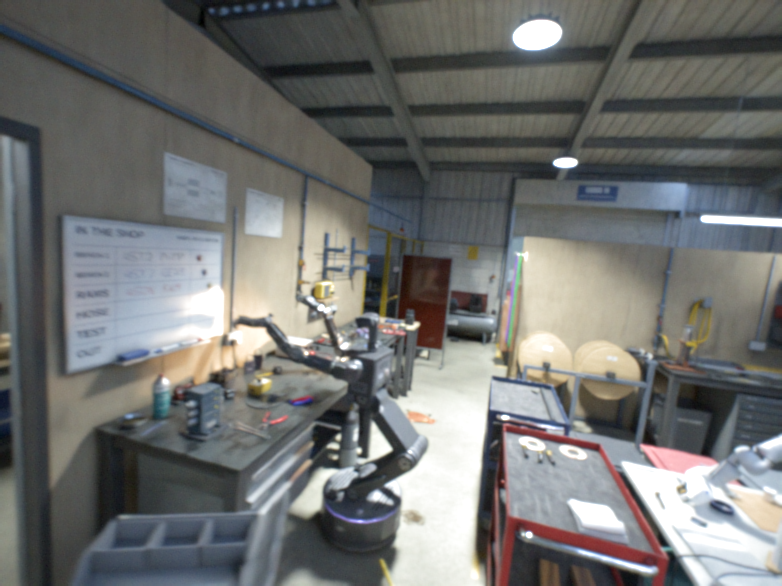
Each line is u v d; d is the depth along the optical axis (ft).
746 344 12.344
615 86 15.691
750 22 11.816
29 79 4.027
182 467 5.098
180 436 5.073
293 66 17.014
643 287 13.036
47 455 4.641
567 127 19.371
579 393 13.953
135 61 5.114
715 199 21.969
